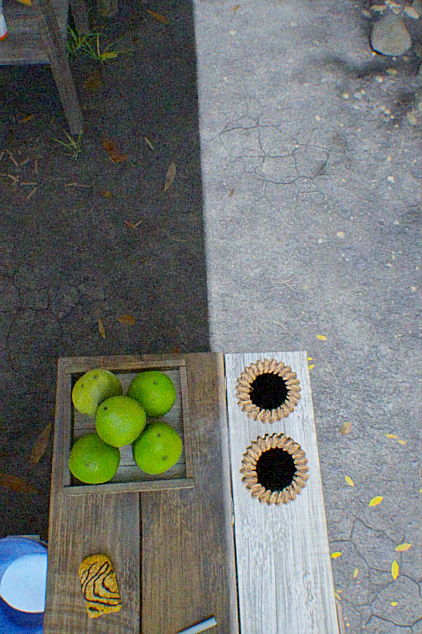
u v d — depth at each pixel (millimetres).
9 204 1919
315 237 1861
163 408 843
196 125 2037
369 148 1992
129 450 871
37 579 1481
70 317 1763
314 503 848
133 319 1756
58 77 1775
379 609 1452
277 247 1848
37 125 2044
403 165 1964
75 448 818
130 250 1849
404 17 2225
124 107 2071
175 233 1871
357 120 2038
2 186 1947
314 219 1886
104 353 1717
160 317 1760
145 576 813
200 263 1829
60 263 1834
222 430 891
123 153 1994
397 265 1819
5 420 1644
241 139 2012
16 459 1602
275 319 1754
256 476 846
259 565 817
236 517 842
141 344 1727
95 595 779
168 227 1880
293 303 1773
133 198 1924
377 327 1741
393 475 1576
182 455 868
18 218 1898
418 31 2197
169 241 1860
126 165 1975
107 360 935
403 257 1830
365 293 1784
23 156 1993
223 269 1820
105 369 891
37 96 2094
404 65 2133
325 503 1550
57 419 899
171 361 895
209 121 2043
